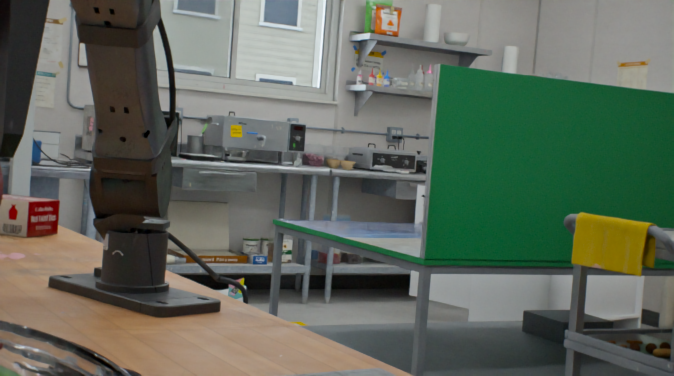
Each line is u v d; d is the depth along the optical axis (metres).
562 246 3.569
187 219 6.450
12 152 0.337
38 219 1.373
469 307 5.764
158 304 0.864
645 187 3.744
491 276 5.649
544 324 4.632
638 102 3.694
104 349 0.725
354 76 7.083
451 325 4.765
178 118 5.935
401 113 7.298
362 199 7.191
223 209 6.587
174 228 6.395
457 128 3.308
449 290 5.893
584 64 7.351
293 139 6.439
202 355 0.727
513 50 7.283
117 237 0.914
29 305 0.873
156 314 0.858
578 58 7.412
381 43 7.167
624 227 2.847
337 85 7.036
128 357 0.705
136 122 0.844
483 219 3.389
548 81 3.481
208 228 6.509
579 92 3.554
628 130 3.681
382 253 3.531
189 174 5.887
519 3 7.747
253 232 6.790
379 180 6.809
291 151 6.440
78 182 6.191
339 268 6.480
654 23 6.764
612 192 3.666
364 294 6.976
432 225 3.288
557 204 3.543
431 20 7.088
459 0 7.473
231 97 6.639
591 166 3.607
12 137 0.334
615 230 2.878
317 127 6.943
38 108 6.044
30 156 3.635
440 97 3.265
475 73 3.327
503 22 7.686
